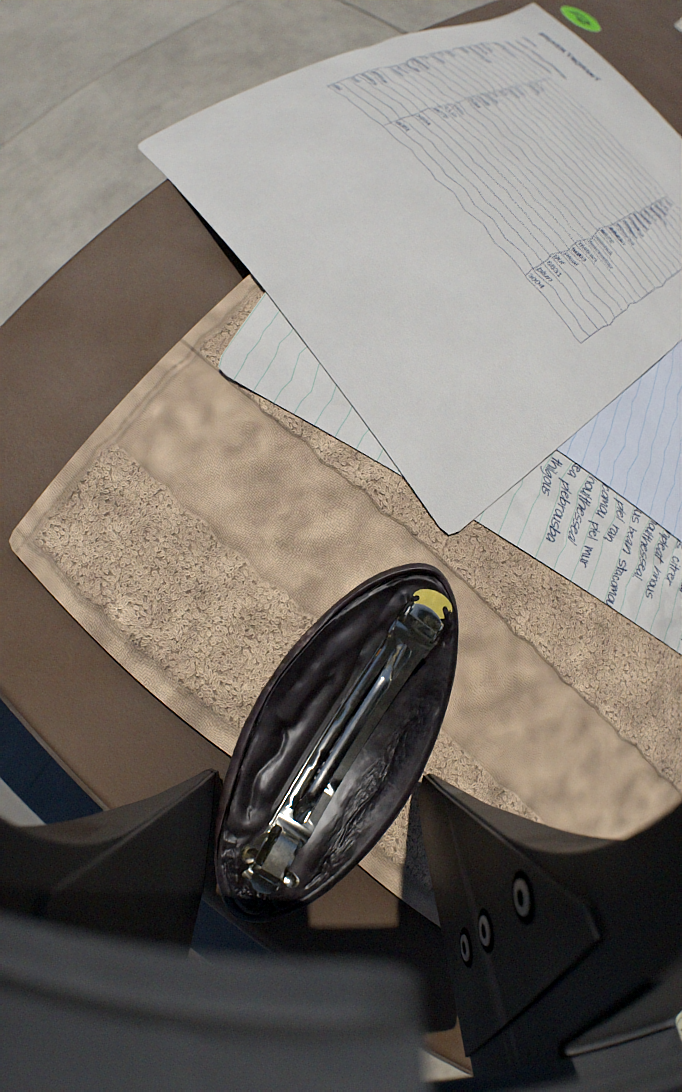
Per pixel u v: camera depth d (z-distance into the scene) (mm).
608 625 159
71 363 157
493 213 179
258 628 147
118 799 138
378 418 160
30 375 154
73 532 144
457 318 169
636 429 172
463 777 146
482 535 159
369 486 157
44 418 153
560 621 158
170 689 141
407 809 143
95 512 146
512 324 171
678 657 161
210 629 145
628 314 178
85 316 160
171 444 152
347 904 140
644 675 158
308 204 171
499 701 151
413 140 182
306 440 157
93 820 76
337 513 155
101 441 150
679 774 154
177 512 149
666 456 172
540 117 196
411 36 203
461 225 177
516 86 199
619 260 184
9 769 540
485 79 197
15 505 147
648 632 161
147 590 145
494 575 157
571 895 53
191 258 168
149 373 155
